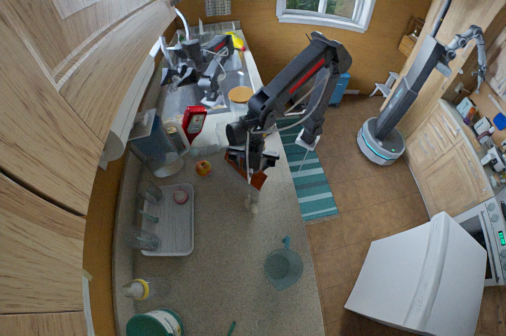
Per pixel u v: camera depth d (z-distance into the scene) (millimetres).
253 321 442
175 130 640
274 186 645
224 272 515
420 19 1003
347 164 1730
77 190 98
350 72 1954
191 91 1062
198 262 530
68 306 60
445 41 665
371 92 2265
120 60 152
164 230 573
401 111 1192
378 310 712
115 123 235
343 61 358
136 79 296
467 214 812
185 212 600
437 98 1038
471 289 351
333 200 1553
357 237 1386
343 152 1799
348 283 1214
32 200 56
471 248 456
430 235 628
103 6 96
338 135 1911
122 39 147
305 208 1531
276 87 387
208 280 504
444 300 384
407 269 698
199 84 738
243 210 608
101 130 131
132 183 616
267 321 441
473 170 765
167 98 909
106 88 134
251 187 646
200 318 447
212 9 1159
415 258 681
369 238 1372
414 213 1434
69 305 61
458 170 949
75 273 78
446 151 1073
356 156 1774
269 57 1751
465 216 834
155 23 234
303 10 1324
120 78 157
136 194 635
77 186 99
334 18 1379
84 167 108
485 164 633
